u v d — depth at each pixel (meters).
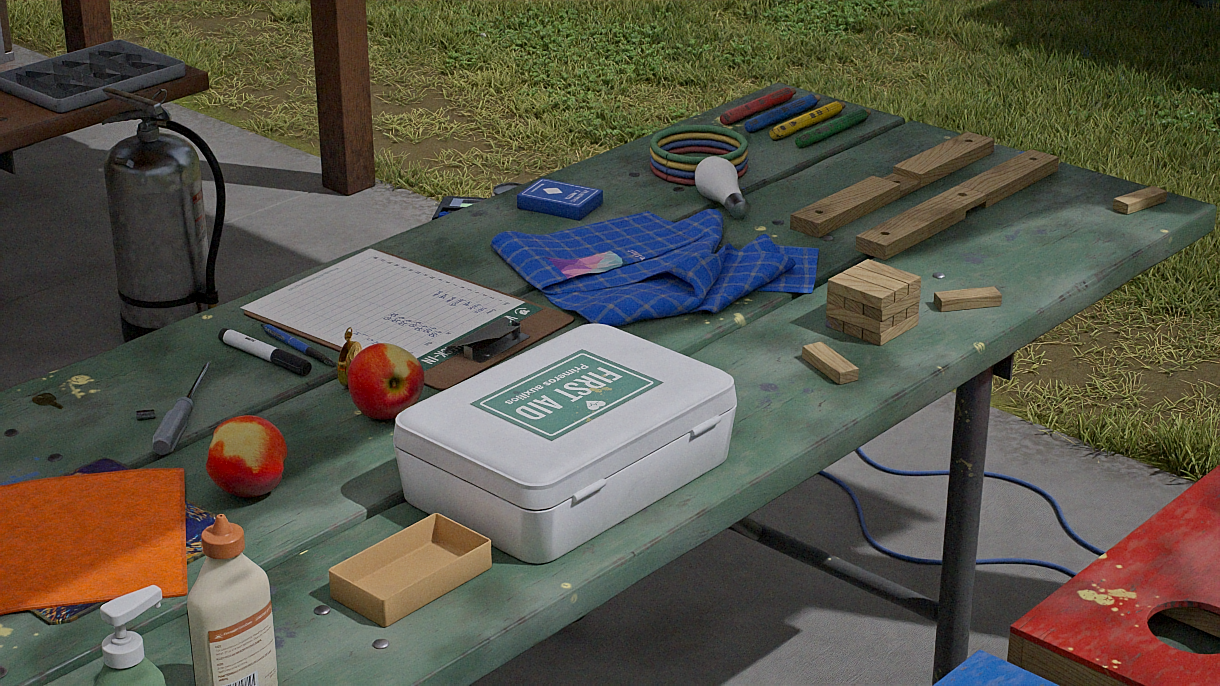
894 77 5.448
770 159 2.841
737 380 2.252
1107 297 4.250
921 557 3.346
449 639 1.812
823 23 5.754
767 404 2.202
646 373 2.060
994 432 3.720
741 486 2.048
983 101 5.167
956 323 2.378
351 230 4.547
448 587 1.875
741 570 3.313
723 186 2.662
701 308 2.390
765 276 2.454
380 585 1.885
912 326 2.365
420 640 1.810
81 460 2.096
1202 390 3.862
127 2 6.059
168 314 3.958
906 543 3.385
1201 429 3.567
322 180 4.765
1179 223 2.639
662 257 2.531
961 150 2.815
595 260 2.523
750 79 5.428
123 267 3.937
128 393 2.227
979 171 2.800
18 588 1.875
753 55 5.584
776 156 2.851
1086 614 2.301
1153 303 4.189
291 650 1.797
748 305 2.422
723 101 5.295
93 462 2.086
